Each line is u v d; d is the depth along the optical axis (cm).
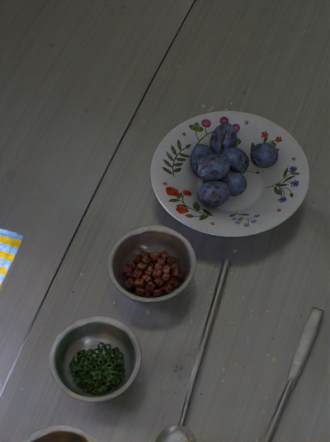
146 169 118.6
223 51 125.9
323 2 129.5
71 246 114.8
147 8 129.8
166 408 106.9
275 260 113.2
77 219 116.2
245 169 114.2
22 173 119.2
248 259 113.3
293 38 126.7
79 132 121.3
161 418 106.5
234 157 112.3
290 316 110.4
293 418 106.0
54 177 118.8
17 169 119.5
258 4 129.5
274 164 115.4
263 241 114.2
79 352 108.2
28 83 125.1
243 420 106.1
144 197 117.0
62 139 121.0
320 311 109.0
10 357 109.8
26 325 111.2
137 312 111.3
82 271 113.5
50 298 112.4
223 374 108.1
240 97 122.6
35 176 119.0
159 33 127.7
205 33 127.4
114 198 117.2
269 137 115.6
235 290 111.9
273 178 115.2
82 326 106.5
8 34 129.1
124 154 119.6
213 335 109.9
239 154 112.5
